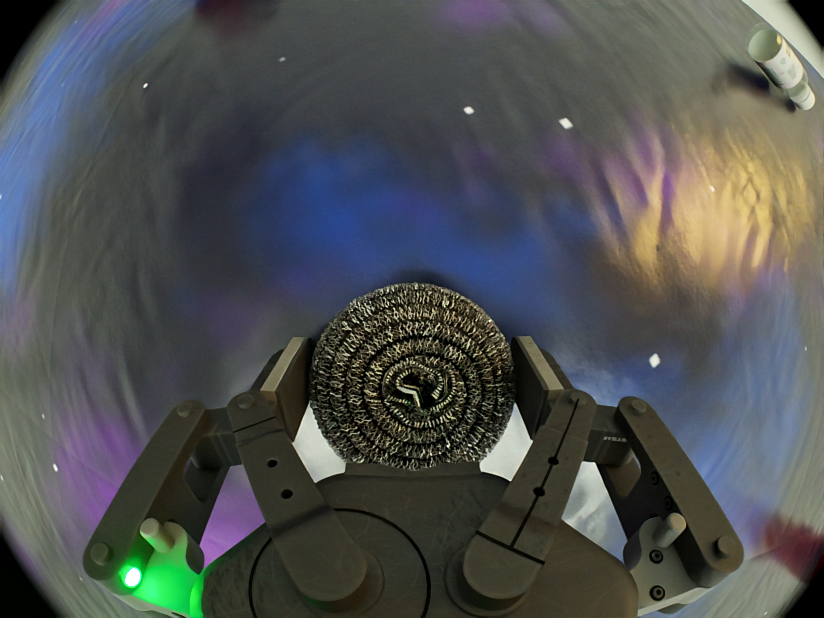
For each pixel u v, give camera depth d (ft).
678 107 0.497
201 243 0.465
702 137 0.495
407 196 0.474
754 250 0.483
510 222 0.474
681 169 0.488
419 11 0.497
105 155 0.472
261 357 0.457
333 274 0.466
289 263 0.466
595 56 0.498
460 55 0.491
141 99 0.480
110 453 0.439
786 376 0.470
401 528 0.174
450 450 0.352
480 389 0.355
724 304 0.475
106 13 0.503
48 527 0.413
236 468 0.447
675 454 0.204
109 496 0.433
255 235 0.467
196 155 0.473
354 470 0.220
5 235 0.457
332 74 0.485
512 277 0.470
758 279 0.480
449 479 0.211
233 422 0.246
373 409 0.345
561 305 0.469
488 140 0.481
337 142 0.477
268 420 0.253
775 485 0.455
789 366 0.472
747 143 0.500
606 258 0.474
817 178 0.508
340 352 0.357
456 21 0.496
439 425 0.350
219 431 0.254
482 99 0.485
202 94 0.481
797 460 0.459
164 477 0.180
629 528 0.210
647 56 0.504
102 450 0.439
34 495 0.418
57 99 0.482
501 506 0.166
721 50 0.520
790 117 0.518
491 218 0.474
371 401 0.343
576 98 0.490
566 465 0.194
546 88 0.490
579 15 0.506
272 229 0.468
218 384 0.454
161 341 0.455
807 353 0.475
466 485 0.205
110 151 0.473
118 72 0.485
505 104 0.486
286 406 0.311
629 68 0.499
